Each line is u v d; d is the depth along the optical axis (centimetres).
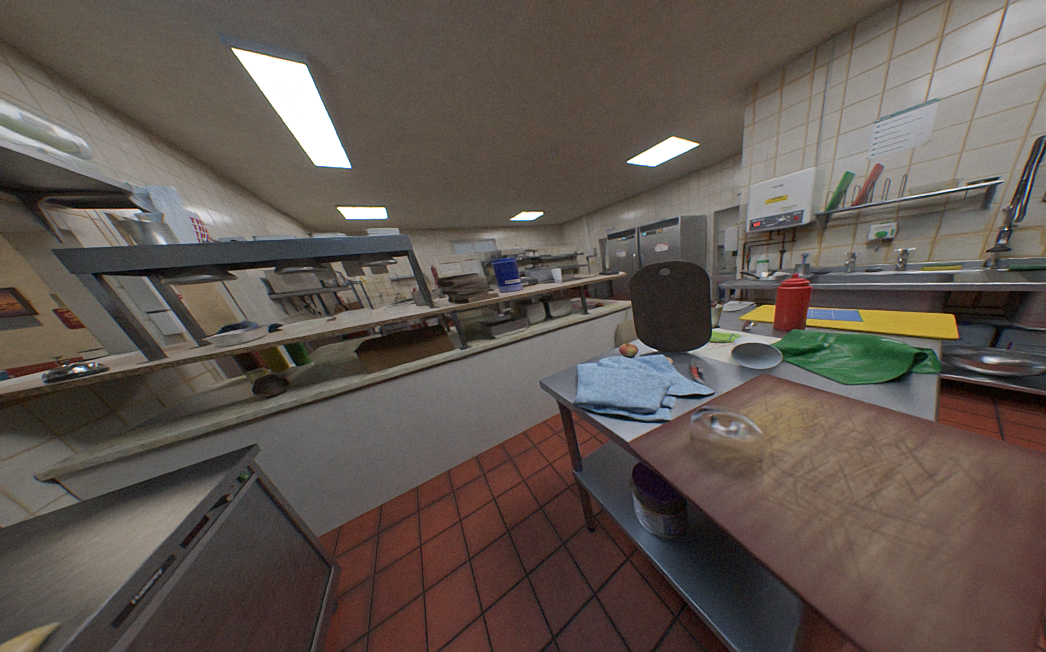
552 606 69.6
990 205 127.0
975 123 123.3
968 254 136.2
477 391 126.1
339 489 100.3
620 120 206.1
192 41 102.3
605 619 65.6
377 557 88.6
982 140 123.3
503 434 139.4
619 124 212.1
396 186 277.8
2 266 208.4
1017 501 25.3
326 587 70.9
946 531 23.7
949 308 146.7
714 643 59.2
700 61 152.4
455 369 117.9
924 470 29.6
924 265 144.6
